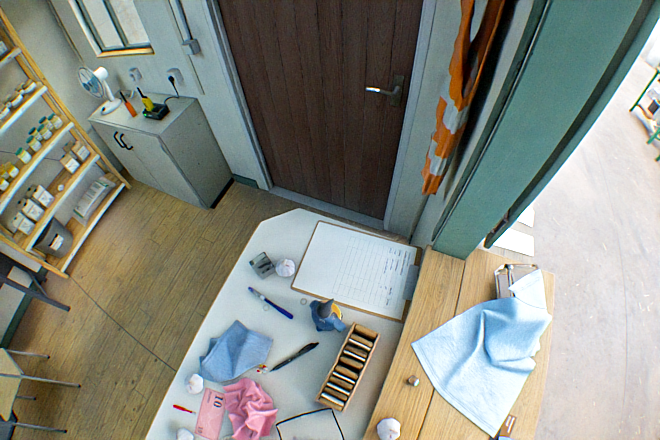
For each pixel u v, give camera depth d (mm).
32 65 966
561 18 203
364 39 902
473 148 515
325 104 1240
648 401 999
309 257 754
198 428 512
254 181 1982
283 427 526
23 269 1395
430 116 1009
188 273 1698
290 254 764
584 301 1477
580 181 2051
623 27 168
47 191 1519
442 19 691
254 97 1365
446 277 671
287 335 645
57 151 1563
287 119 1418
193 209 1977
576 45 216
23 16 883
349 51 967
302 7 867
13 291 1341
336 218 1902
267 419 532
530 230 1090
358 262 742
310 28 935
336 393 529
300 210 842
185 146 1485
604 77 271
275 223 819
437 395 521
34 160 1200
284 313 665
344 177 1649
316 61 1058
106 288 1621
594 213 1859
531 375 519
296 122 1413
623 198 1939
